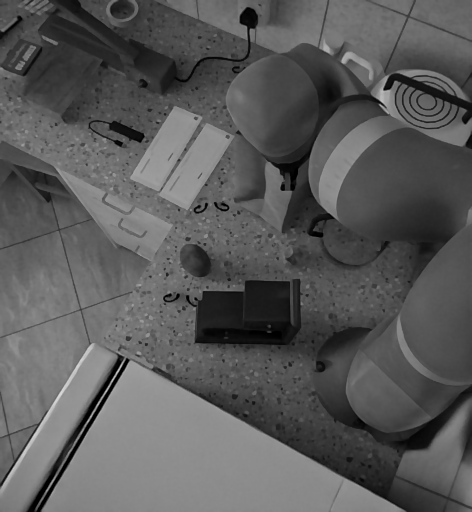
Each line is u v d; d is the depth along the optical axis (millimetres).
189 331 1217
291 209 1247
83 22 1334
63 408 786
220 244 1291
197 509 731
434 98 1005
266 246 1289
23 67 1456
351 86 608
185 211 1321
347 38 1306
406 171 498
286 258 1245
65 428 776
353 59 1149
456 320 405
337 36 1156
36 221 2282
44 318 2134
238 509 731
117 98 1438
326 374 1111
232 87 647
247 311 1016
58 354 2084
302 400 1163
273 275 1263
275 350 1201
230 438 763
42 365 2069
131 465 751
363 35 1271
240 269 1268
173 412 776
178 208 1324
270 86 624
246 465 751
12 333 2114
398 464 1118
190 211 1321
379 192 509
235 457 754
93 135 1398
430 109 995
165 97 1439
